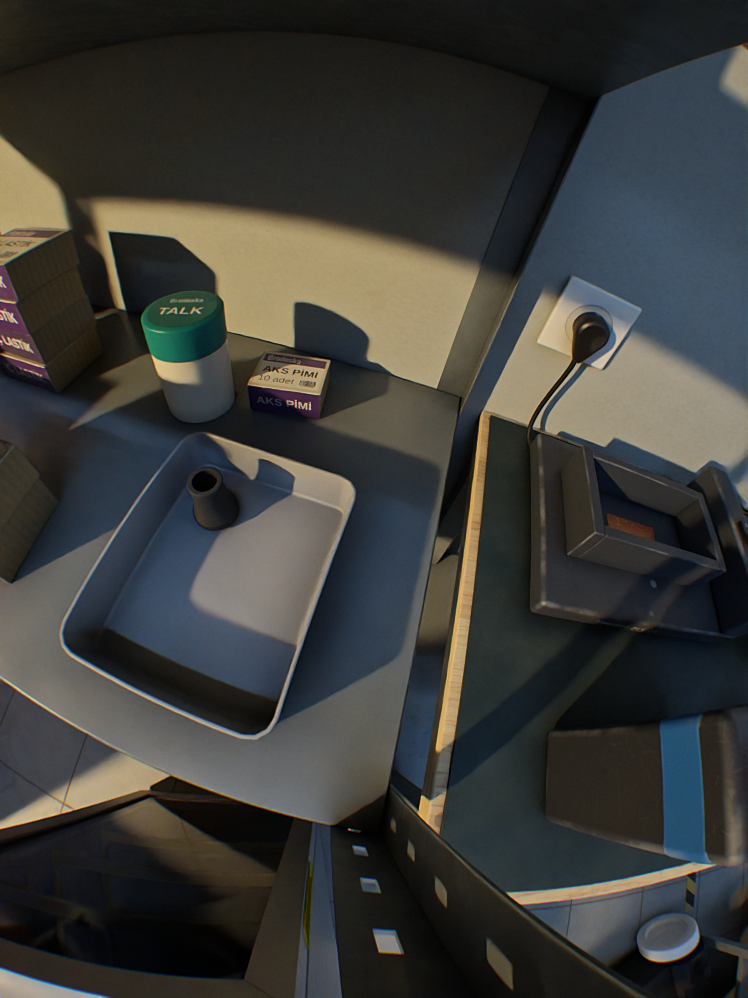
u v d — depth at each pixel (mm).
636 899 671
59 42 90
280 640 235
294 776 186
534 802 213
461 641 283
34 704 606
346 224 306
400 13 106
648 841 119
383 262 335
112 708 170
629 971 465
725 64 132
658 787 132
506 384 431
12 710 564
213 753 179
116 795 573
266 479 301
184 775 164
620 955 542
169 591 228
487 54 150
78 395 298
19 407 265
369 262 336
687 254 267
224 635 224
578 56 104
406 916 82
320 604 261
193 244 327
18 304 203
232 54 174
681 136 190
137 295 383
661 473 497
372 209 293
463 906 69
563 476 371
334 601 266
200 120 220
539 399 439
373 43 174
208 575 245
